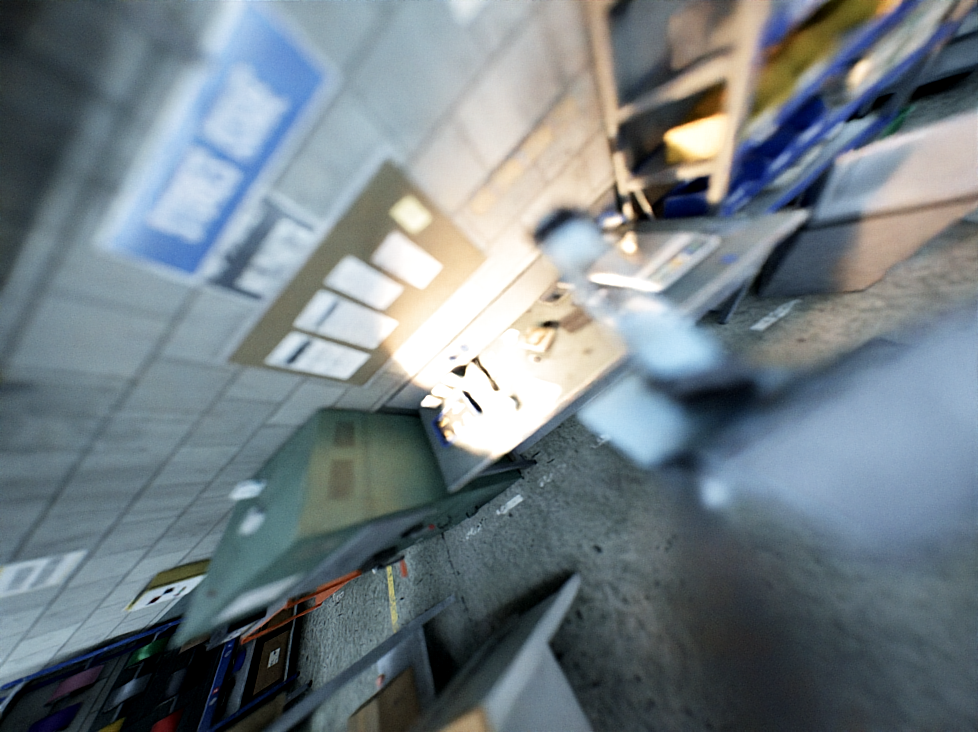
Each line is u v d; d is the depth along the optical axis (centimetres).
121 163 44.4
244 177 51.9
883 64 76.5
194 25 38.9
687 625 5.4
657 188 110.3
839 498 17.7
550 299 117.7
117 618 151.1
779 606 6.1
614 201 102.9
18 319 51.3
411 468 105.4
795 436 20.5
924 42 76.8
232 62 42.3
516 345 116.3
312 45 45.1
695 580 7.3
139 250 52.1
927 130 63.2
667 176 85.1
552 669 91.7
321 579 93.2
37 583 102.1
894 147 67.1
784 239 105.9
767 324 120.8
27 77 36.0
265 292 68.2
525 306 123.5
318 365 91.4
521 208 87.1
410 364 116.0
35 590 104.8
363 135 56.2
